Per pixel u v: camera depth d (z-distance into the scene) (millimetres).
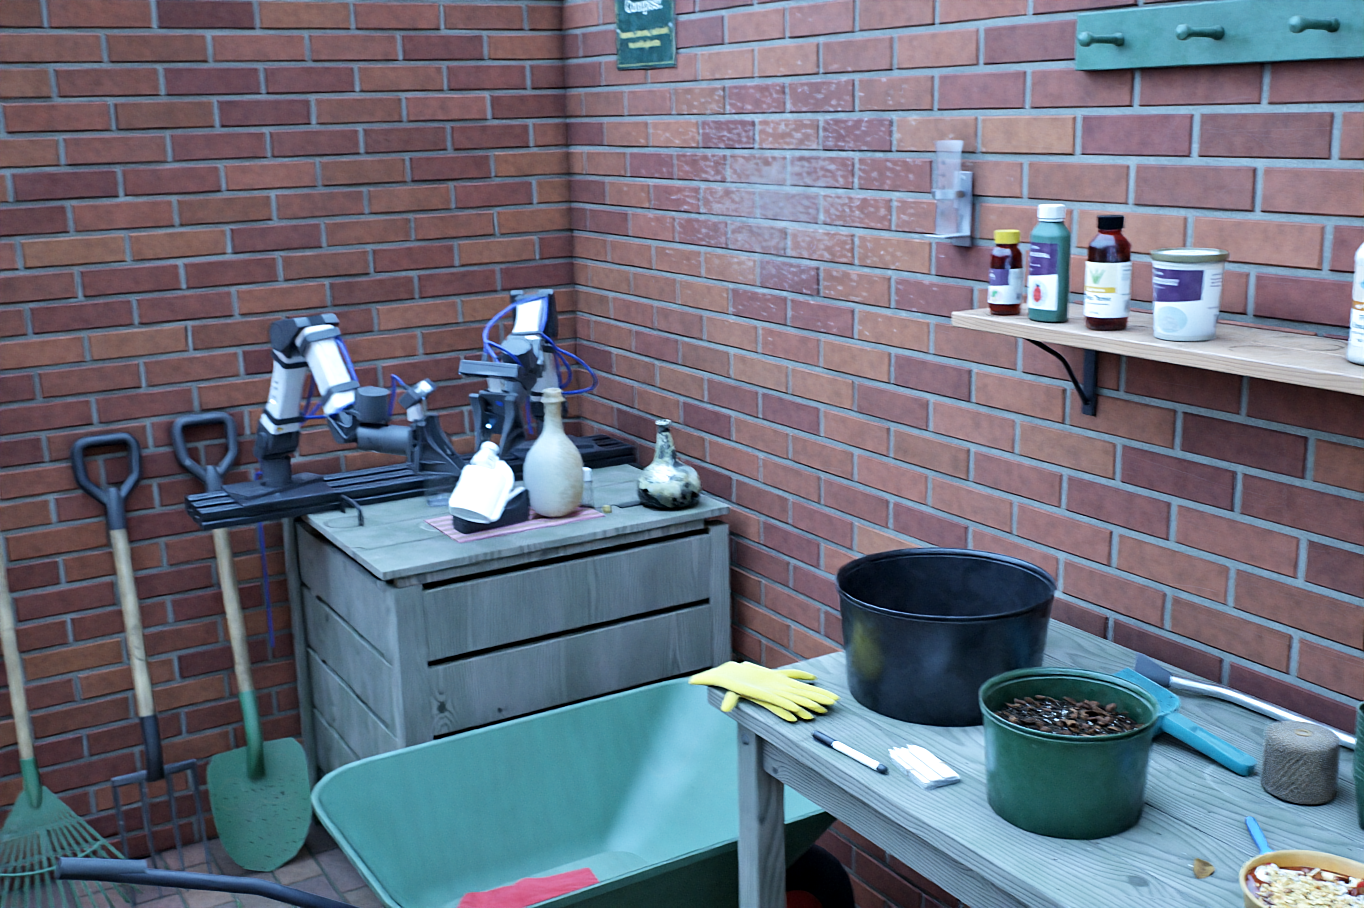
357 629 2983
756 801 2031
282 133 3178
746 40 2817
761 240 2870
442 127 3365
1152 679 1957
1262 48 1811
